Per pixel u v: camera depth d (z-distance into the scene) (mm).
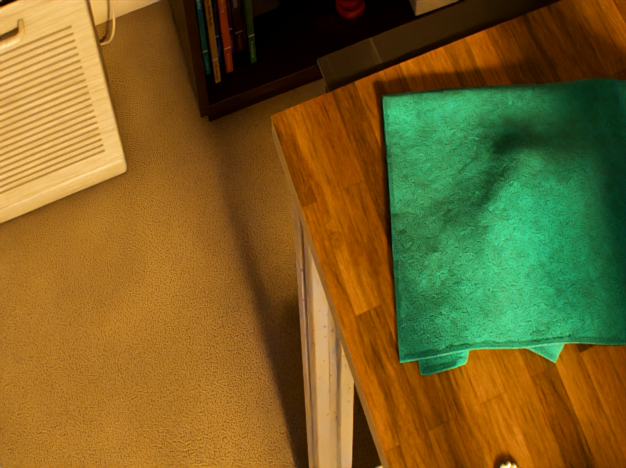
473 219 626
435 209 641
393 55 715
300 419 1390
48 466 1369
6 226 1556
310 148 676
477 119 672
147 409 1405
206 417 1396
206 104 1556
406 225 639
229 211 1552
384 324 613
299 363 1429
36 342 1460
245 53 1608
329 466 1049
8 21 1269
